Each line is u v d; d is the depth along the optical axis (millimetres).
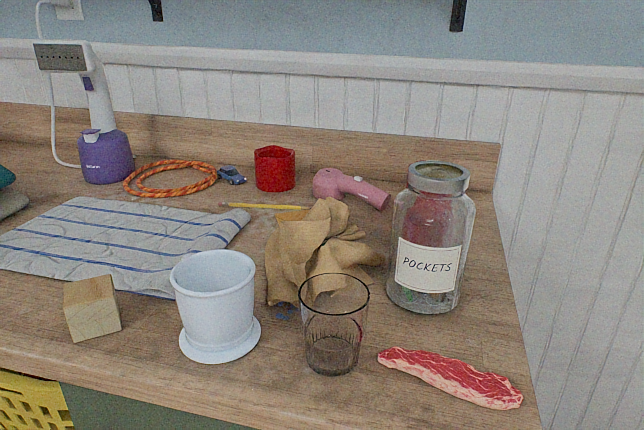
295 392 434
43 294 570
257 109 979
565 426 1144
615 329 994
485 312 553
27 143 1150
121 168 915
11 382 658
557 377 1086
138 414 512
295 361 472
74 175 950
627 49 765
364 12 842
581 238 927
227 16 909
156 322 524
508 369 467
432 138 898
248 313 471
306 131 950
